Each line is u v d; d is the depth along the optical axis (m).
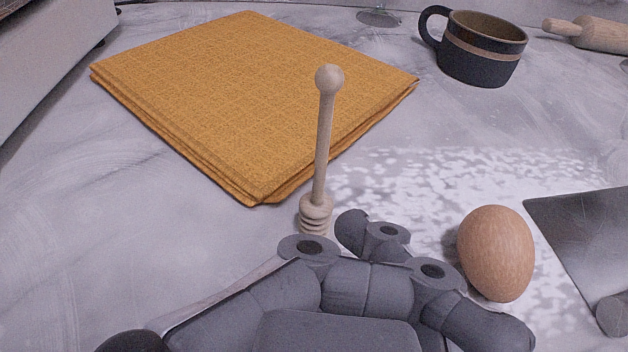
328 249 0.090
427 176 0.252
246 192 0.209
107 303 0.159
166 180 0.224
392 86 0.313
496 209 0.175
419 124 0.301
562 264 0.201
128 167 0.229
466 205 0.234
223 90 0.282
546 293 0.186
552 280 0.193
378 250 0.122
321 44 0.363
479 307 0.073
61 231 0.185
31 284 0.159
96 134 0.251
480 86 0.366
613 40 0.513
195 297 0.168
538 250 0.209
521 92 0.374
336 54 0.349
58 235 0.183
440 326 0.076
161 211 0.205
